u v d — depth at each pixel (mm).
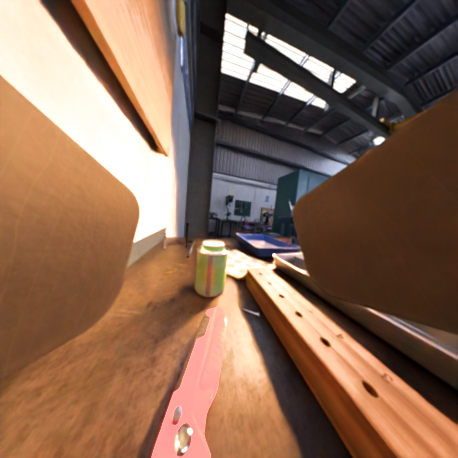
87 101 155
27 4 93
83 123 152
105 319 145
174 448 61
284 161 4492
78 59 138
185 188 1343
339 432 77
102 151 187
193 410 75
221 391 95
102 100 178
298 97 3375
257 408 87
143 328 140
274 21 1648
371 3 1747
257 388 98
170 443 62
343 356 97
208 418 81
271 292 177
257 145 4226
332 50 2096
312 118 4203
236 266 326
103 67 173
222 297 206
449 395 99
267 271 246
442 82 2754
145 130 320
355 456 68
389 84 2747
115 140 213
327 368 89
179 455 59
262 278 216
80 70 142
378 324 151
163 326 145
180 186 984
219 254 206
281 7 1693
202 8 1400
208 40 1460
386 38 2144
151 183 390
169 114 401
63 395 83
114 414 78
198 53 1442
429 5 1738
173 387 94
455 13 1801
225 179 3798
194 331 142
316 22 1843
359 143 5114
